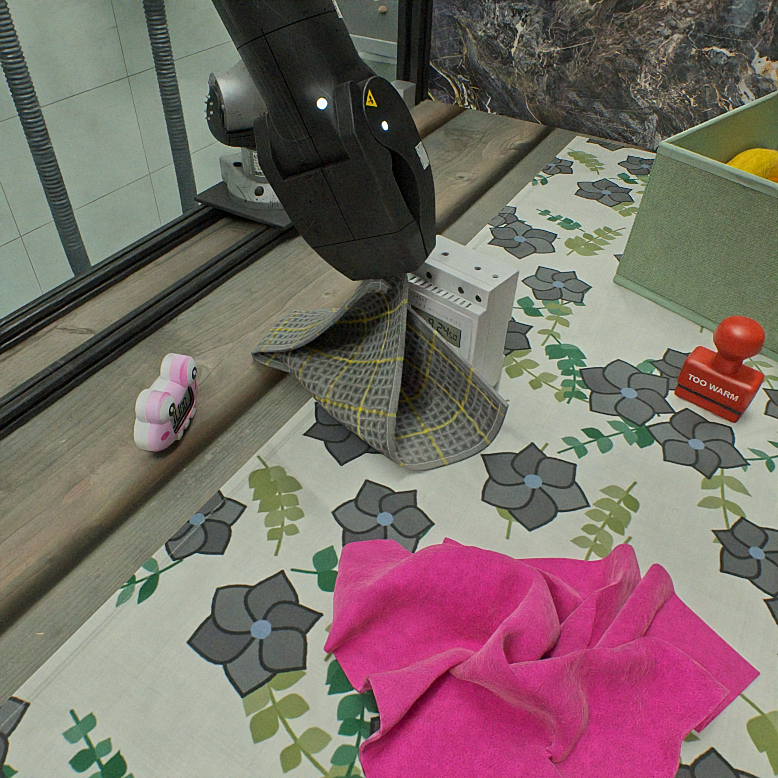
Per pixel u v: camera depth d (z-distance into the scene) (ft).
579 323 2.110
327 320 1.726
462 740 1.166
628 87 3.069
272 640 1.312
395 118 1.356
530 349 2.008
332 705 1.220
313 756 1.155
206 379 1.890
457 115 3.452
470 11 3.238
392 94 1.349
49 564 1.435
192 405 1.746
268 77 1.273
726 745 1.176
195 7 5.618
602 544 1.492
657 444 1.724
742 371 1.740
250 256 2.333
